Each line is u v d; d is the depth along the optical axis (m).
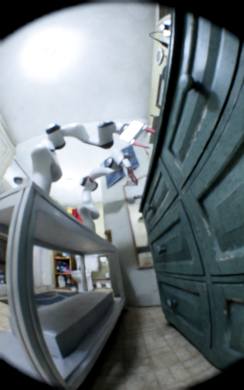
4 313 0.314
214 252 0.177
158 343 0.264
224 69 0.056
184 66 0.124
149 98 1.203
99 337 0.255
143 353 0.210
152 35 0.399
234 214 0.133
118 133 0.639
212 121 0.137
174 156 0.304
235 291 0.102
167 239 0.425
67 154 1.815
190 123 0.197
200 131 0.175
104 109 1.293
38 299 0.910
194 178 0.234
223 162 0.143
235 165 0.125
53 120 1.246
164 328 0.387
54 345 0.121
